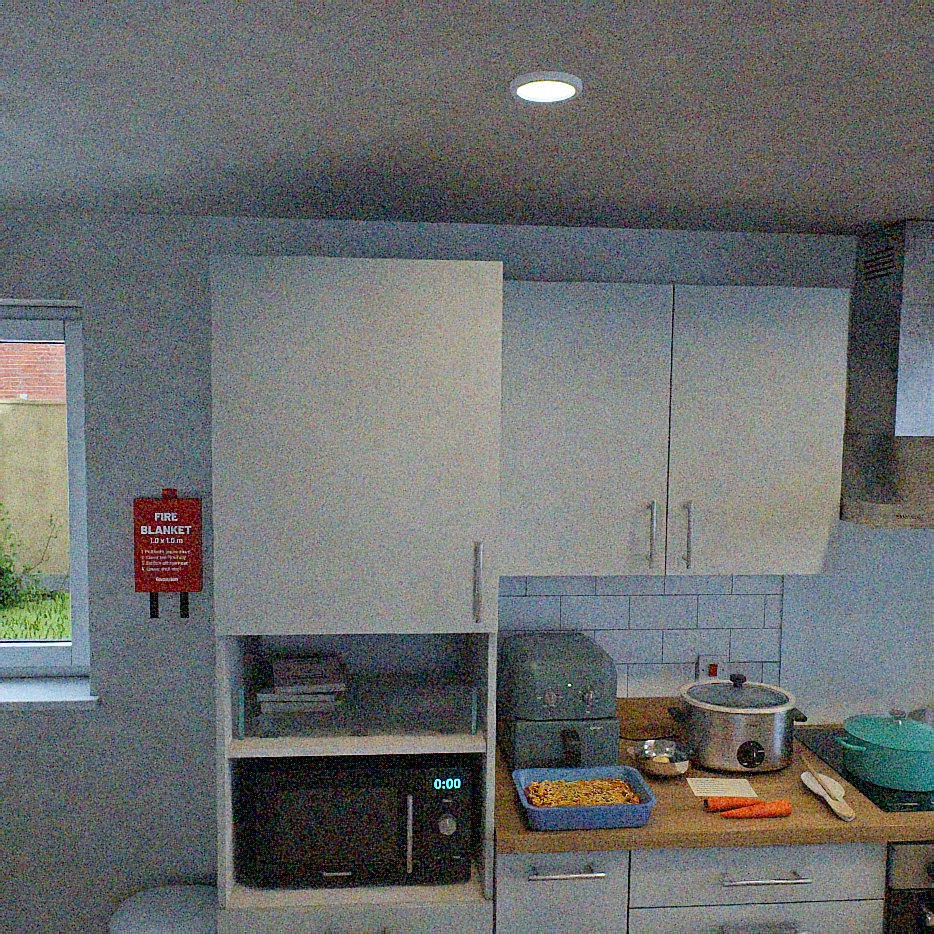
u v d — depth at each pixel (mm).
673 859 1976
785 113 1470
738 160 1758
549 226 2440
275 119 1536
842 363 2208
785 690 2373
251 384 1817
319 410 1833
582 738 2183
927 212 2207
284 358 1818
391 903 1944
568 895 1961
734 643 2576
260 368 1816
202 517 2420
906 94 1373
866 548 2583
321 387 1829
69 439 2517
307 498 1844
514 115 1498
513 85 1331
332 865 1986
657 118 1504
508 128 1570
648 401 2174
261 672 2417
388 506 1860
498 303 1847
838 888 2015
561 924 1965
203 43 1210
